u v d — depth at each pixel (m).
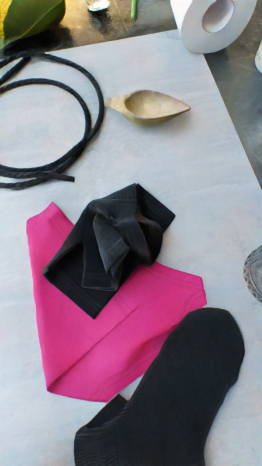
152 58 0.494
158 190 0.396
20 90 0.476
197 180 0.400
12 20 0.476
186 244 0.365
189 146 0.422
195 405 0.291
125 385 0.304
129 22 0.532
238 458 0.283
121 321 0.325
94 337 0.322
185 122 0.439
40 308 0.328
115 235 0.321
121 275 0.345
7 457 0.291
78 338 0.322
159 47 0.504
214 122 0.437
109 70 0.487
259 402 0.298
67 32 0.528
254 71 0.475
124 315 0.328
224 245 0.363
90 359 0.315
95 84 0.464
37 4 0.481
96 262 0.347
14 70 0.486
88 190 0.400
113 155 0.421
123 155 0.421
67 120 0.449
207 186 0.396
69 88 0.462
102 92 0.469
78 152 0.416
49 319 0.325
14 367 0.318
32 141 0.436
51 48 0.513
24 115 0.456
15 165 0.420
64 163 0.409
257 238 0.365
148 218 0.376
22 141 0.436
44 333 0.317
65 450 0.289
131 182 0.403
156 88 0.468
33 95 0.471
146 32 0.521
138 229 0.318
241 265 0.352
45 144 0.433
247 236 0.366
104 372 0.306
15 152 0.429
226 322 0.319
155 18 0.534
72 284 0.342
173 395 0.295
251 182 0.396
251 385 0.303
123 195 0.365
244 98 0.454
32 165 0.419
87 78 0.482
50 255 0.357
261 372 0.308
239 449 0.285
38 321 0.324
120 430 0.272
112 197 0.363
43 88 0.476
